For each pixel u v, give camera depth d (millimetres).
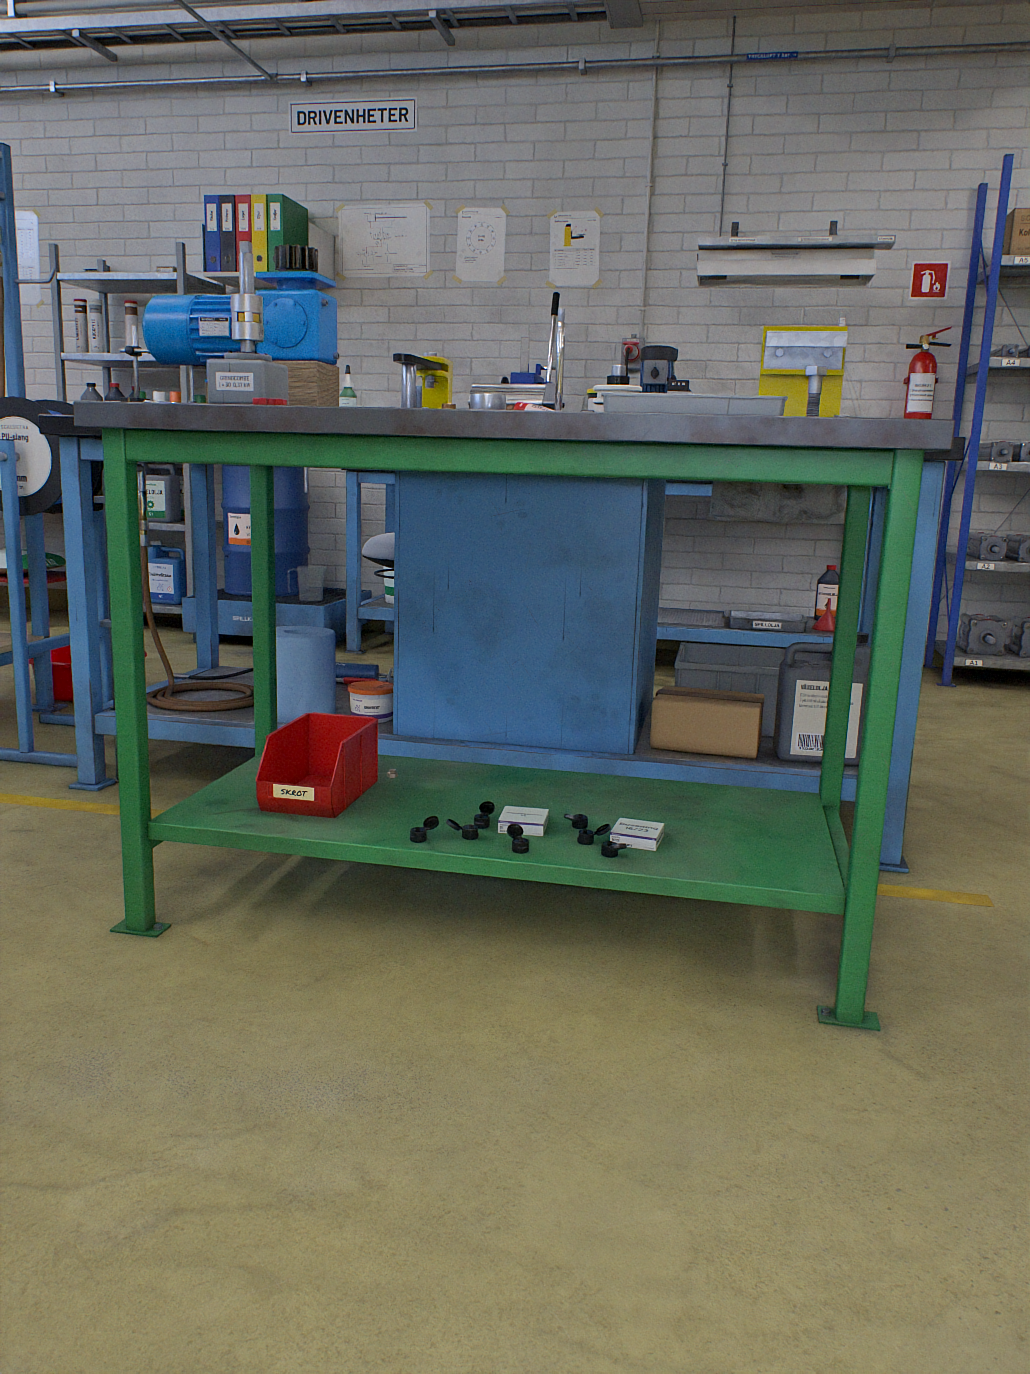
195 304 2372
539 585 2340
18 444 2694
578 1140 1322
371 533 5049
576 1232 1164
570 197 4569
